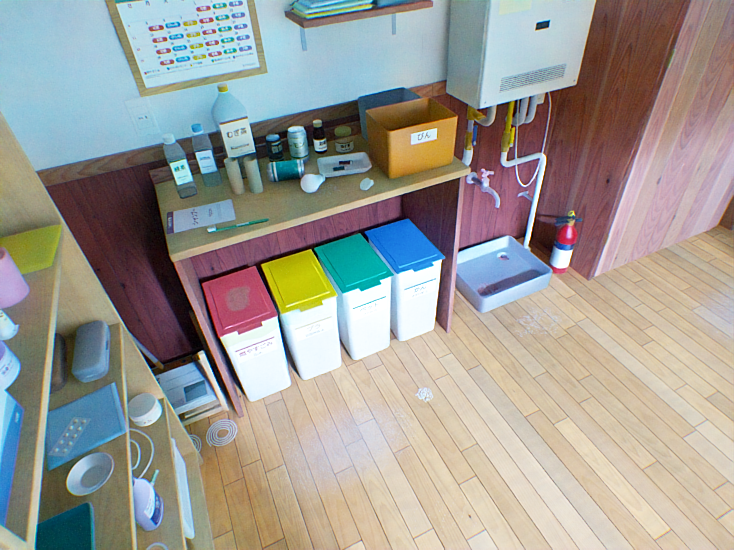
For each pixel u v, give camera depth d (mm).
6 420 589
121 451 931
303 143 1597
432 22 1698
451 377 1948
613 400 1821
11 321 747
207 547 1403
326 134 1753
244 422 1838
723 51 1733
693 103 1837
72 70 1326
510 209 2476
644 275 2358
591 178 2124
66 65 1314
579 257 2353
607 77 1886
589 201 2177
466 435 1743
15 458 581
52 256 894
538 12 1566
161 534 1127
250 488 1635
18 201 950
